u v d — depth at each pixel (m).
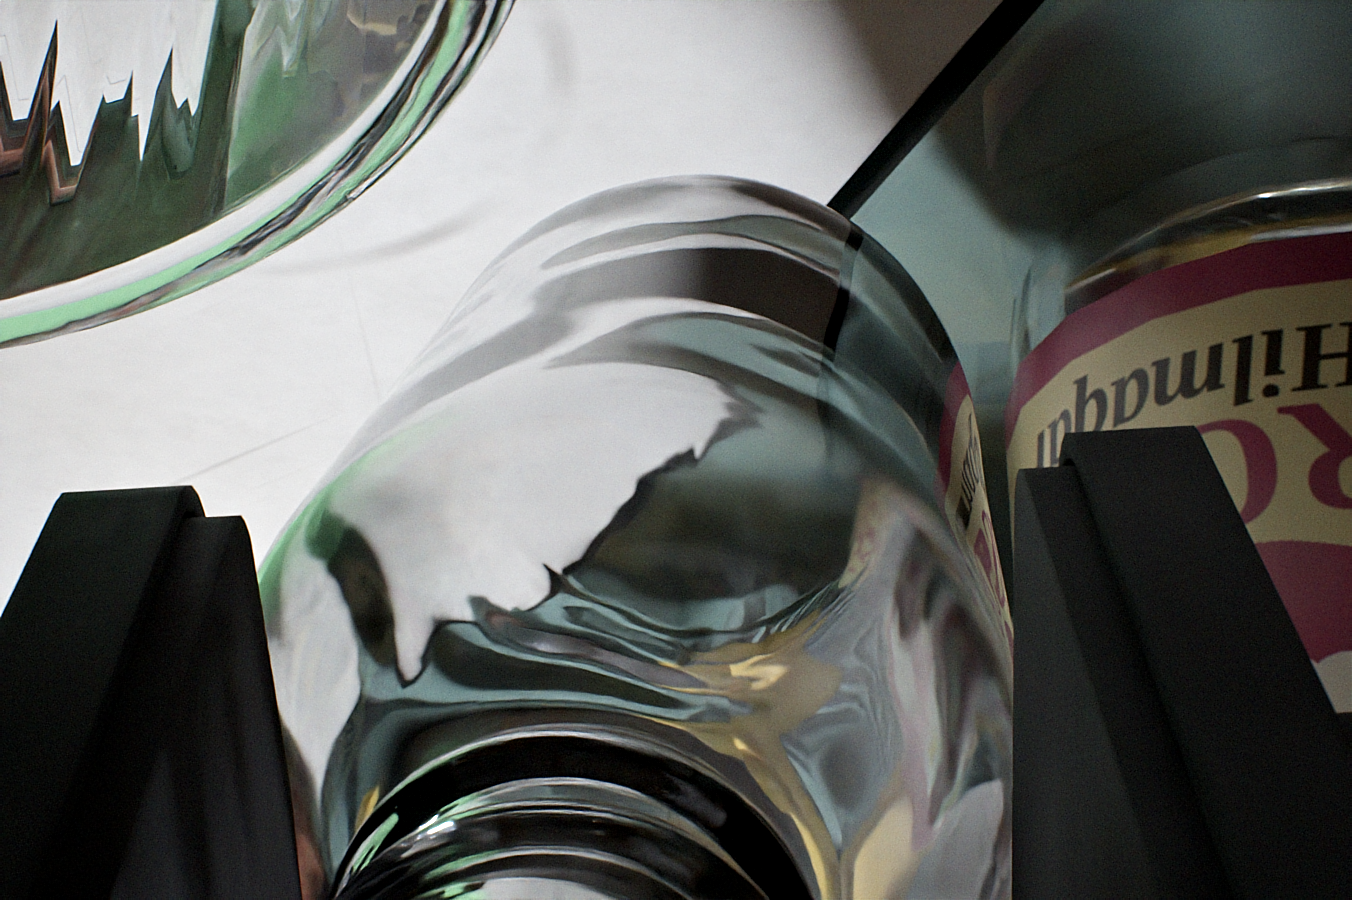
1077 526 0.090
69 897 0.072
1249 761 0.073
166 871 0.080
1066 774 0.087
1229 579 0.083
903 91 0.258
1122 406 0.257
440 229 0.283
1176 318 0.256
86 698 0.080
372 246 0.287
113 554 0.090
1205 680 0.077
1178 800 0.073
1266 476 0.243
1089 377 0.263
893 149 0.274
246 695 0.095
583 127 0.264
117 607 0.086
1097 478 0.090
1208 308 0.254
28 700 0.080
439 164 0.271
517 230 0.284
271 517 0.355
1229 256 0.255
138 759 0.079
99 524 0.092
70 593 0.087
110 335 0.306
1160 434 0.094
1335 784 0.072
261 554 0.367
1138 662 0.081
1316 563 0.237
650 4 0.245
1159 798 0.074
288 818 0.102
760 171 0.272
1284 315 0.250
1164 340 0.256
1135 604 0.082
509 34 0.249
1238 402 0.248
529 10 0.246
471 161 0.271
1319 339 0.248
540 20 0.247
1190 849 0.071
